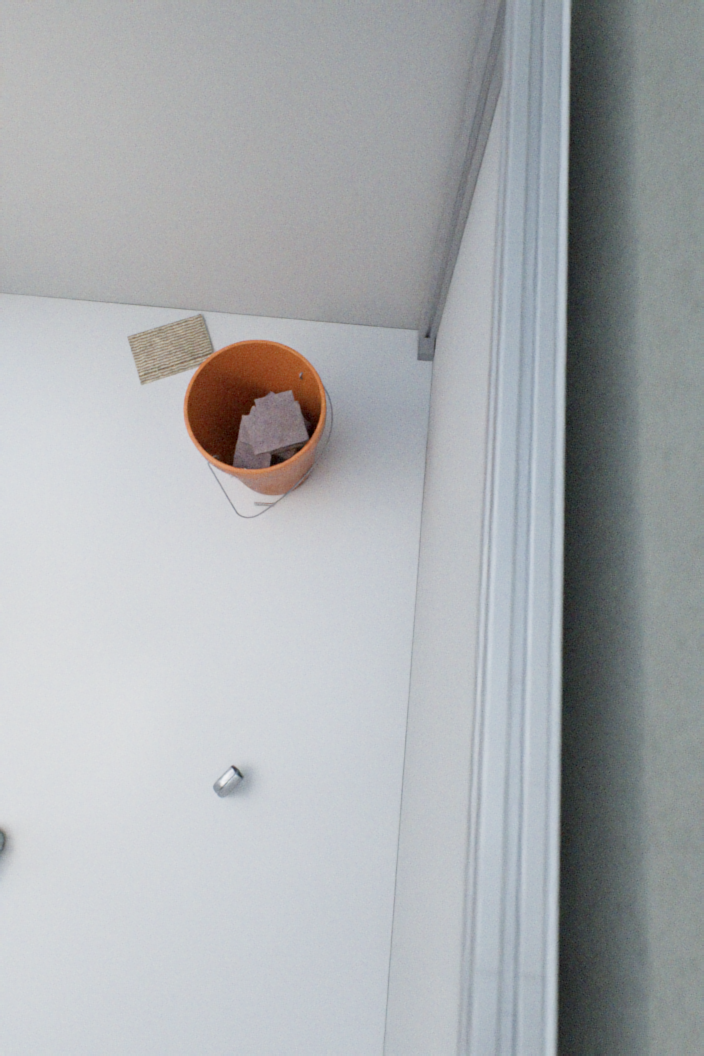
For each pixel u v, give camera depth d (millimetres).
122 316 1404
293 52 782
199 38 776
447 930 600
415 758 999
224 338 1391
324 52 778
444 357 1135
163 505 1296
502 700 357
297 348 1385
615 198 494
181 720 1192
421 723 963
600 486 468
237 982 1085
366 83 814
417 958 776
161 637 1230
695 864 299
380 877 1126
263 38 768
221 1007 1076
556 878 334
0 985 1084
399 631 1233
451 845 620
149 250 1210
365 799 1158
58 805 1155
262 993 1081
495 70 739
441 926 633
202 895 1118
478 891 334
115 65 825
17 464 1318
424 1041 670
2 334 1392
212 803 1156
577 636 486
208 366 1082
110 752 1177
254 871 1128
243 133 913
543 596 371
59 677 1211
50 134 951
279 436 1021
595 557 464
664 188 405
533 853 337
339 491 1304
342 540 1278
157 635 1231
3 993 1081
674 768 326
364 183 985
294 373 1141
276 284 1279
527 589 376
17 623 1236
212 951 1097
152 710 1196
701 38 373
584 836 435
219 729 1188
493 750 350
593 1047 389
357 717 1193
